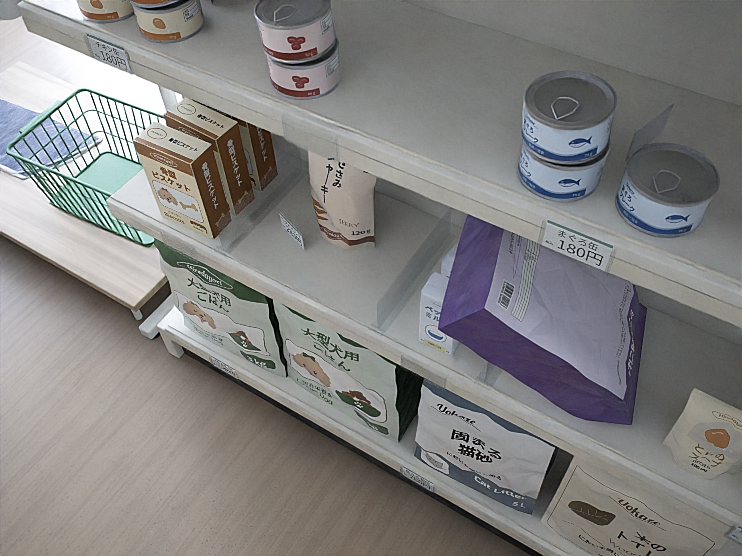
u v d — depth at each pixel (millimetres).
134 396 1426
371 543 1233
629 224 601
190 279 1197
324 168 949
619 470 830
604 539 1021
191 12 776
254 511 1274
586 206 616
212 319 1264
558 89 590
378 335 936
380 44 774
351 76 740
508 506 1144
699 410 739
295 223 1064
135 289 1468
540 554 1187
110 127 1791
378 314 957
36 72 1945
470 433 1021
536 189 622
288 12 673
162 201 1045
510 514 1136
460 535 1237
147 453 1350
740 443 734
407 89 724
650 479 807
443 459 1131
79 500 1296
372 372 1075
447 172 647
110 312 1558
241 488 1301
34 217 1604
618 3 690
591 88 587
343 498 1284
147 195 1110
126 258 1521
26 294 1596
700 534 885
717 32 658
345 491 1292
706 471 789
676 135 669
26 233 1574
